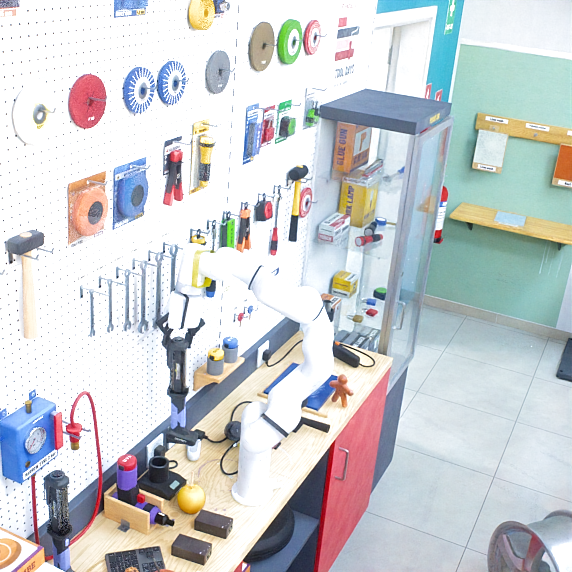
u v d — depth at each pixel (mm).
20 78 1639
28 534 2061
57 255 1894
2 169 1658
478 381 5014
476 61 5258
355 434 3074
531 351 5451
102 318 2132
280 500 2435
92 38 1813
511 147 5349
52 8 1672
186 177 2349
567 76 5047
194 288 2224
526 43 5087
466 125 5429
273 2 2571
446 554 3563
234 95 2488
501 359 5308
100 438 2270
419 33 4598
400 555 3534
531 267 5567
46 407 1907
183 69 2150
